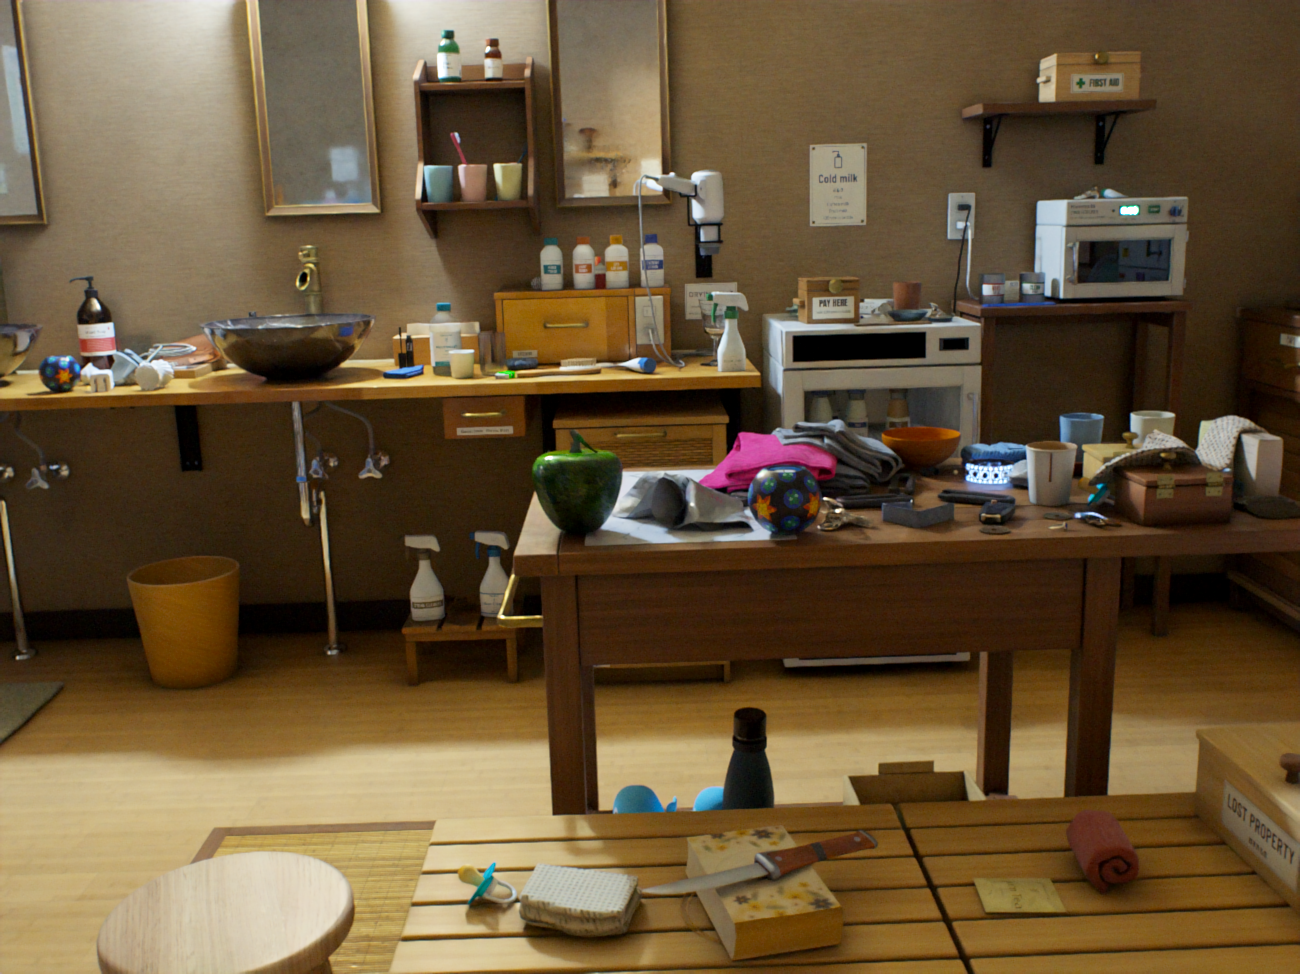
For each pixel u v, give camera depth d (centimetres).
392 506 346.3
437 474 344.7
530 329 316.3
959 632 157.5
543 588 154.6
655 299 314.7
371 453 332.5
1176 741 265.1
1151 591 355.2
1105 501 165.8
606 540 156.3
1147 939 120.2
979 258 335.0
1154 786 245.0
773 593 155.9
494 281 333.8
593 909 122.7
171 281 332.0
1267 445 164.9
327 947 125.1
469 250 331.9
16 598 334.4
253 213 328.7
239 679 317.4
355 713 293.4
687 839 133.7
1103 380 342.7
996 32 322.7
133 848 232.0
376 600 352.0
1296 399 310.3
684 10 320.0
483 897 130.1
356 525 347.3
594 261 316.9
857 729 276.3
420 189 307.2
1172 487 154.6
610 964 118.9
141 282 331.9
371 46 320.4
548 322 316.0
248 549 348.1
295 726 286.7
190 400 286.4
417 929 125.6
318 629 352.7
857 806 149.0
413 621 310.3
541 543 156.1
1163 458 159.9
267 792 253.7
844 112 326.2
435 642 341.3
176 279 331.9
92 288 324.7
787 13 320.7
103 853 230.4
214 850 230.4
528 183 308.0
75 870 224.5
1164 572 325.8
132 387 297.4
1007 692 202.7
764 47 322.4
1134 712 280.8
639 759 264.3
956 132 327.9
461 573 350.8
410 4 318.4
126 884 219.2
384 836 234.3
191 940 125.2
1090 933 121.5
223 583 310.5
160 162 325.4
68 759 271.9
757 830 135.0
